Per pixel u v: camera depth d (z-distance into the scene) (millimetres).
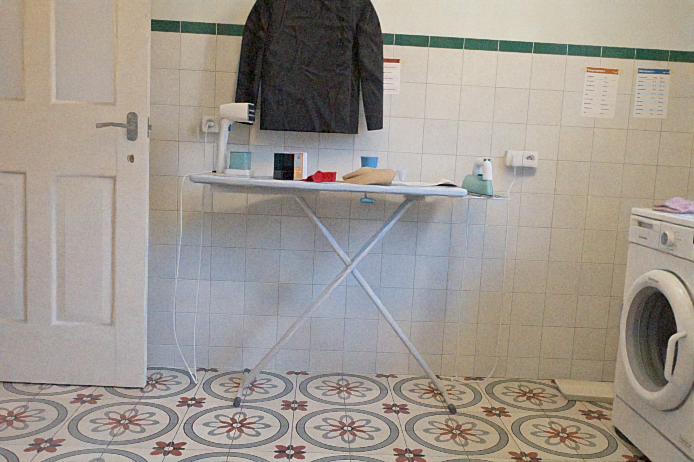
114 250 2654
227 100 2868
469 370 3073
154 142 2878
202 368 3007
